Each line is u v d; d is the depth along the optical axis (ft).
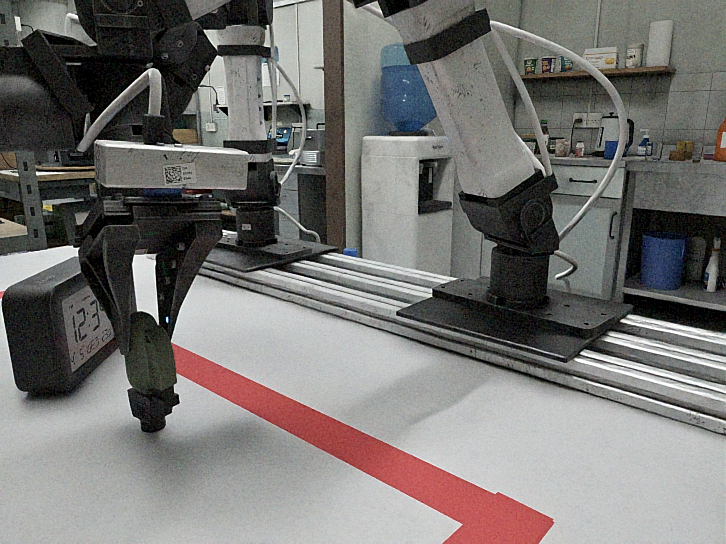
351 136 8.563
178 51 1.683
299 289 2.480
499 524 1.130
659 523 1.132
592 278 9.887
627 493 1.224
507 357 1.838
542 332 1.838
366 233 8.755
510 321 1.940
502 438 1.439
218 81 19.217
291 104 16.047
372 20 8.475
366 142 8.398
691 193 8.557
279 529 1.119
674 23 9.849
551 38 11.338
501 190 1.795
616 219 9.393
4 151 1.288
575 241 9.968
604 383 1.650
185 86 1.834
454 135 1.793
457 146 1.817
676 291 9.301
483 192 1.846
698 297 8.979
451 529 1.118
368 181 8.520
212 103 19.701
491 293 2.048
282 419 1.534
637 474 1.290
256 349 2.010
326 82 8.376
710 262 9.203
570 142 10.136
